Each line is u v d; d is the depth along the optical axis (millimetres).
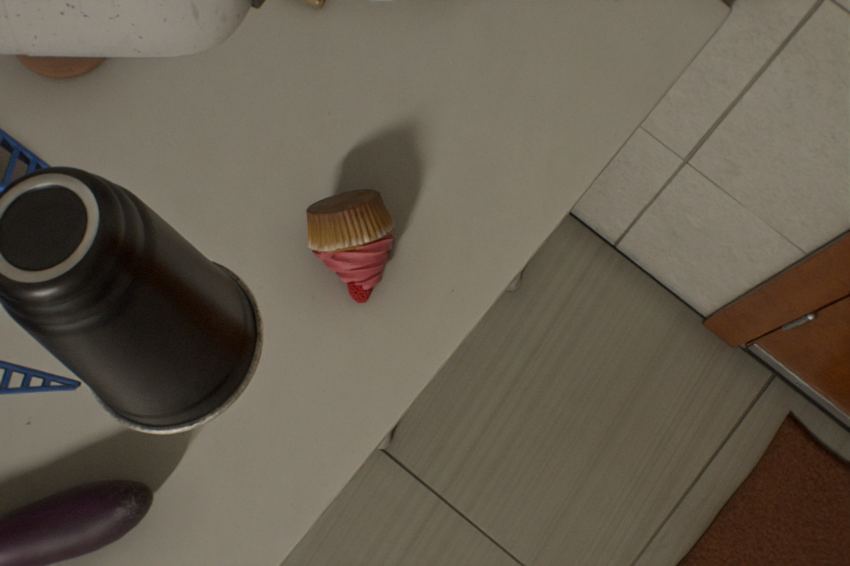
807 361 1469
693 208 1310
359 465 802
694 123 1133
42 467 793
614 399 1573
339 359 816
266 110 851
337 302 824
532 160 851
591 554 1530
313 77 857
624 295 1603
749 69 979
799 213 1138
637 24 876
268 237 831
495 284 831
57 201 427
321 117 851
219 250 828
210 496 793
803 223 1150
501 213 842
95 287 421
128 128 844
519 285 1600
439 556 1522
